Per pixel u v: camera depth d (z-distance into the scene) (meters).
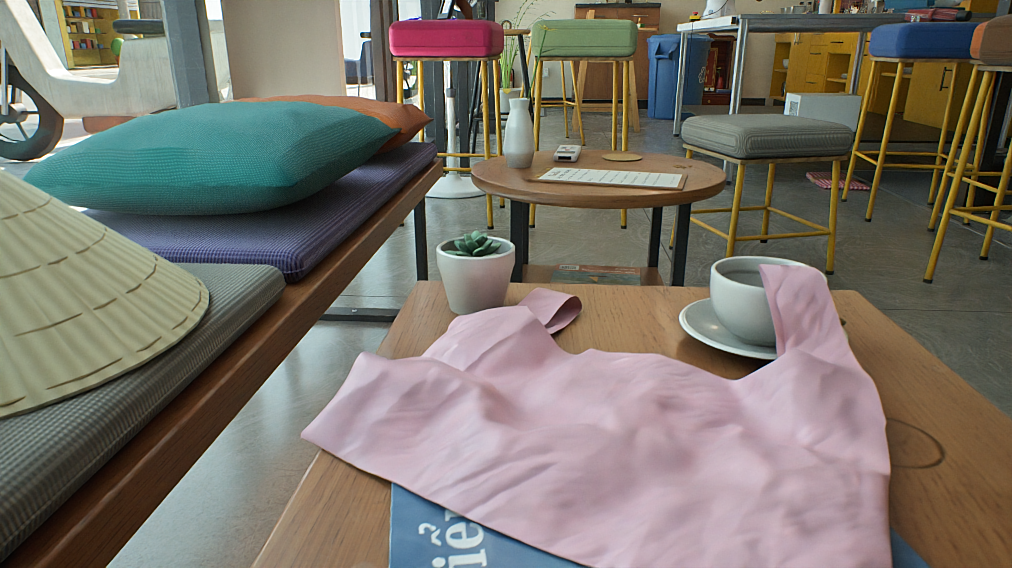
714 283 0.594
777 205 2.955
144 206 0.892
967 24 2.411
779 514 0.349
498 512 0.378
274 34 1.791
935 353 1.551
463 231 2.560
